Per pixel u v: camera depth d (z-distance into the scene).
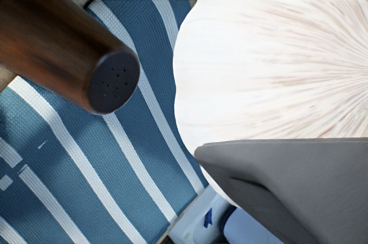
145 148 0.482
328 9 0.131
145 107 0.463
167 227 0.543
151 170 0.498
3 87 0.380
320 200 0.087
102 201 0.476
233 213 1.877
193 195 0.548
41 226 0.444
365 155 0.088
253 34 0.130
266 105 0.130
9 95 0.374
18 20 0.304
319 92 0.129
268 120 0.130
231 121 0.131
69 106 0.401
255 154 0.112
